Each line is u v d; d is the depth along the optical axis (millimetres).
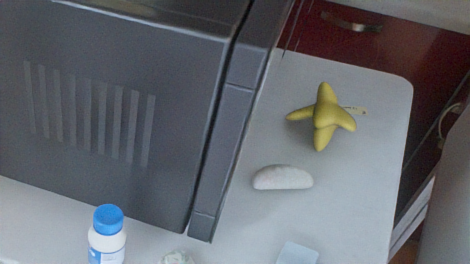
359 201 691
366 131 763
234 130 496
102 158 595
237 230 666
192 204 610
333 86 819
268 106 795
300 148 746
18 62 539
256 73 445
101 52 490
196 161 543
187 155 542
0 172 691
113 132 558
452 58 1499
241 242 656
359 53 1602
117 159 586
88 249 608
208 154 530
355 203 689
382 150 742
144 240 658
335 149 744
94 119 556
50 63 524
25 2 483
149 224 650
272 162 731
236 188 705
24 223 674
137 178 596
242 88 462
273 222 673
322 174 718
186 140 528
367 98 803
